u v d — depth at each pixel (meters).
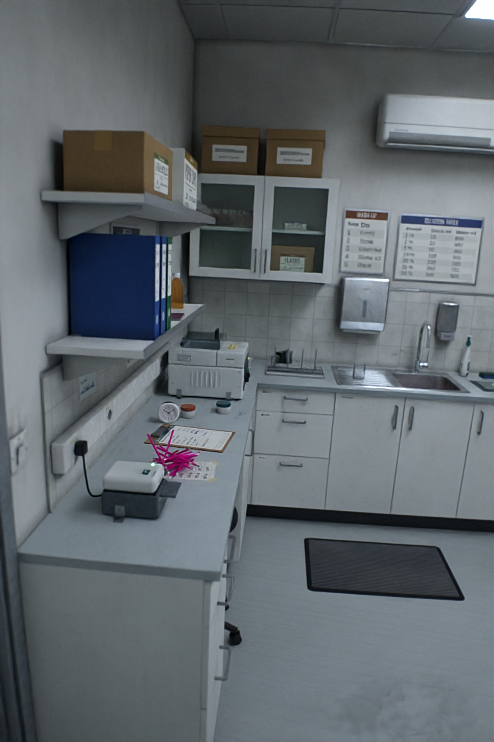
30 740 1.373
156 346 1.510
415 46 3.042
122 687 1.356
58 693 1.376
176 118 2.783
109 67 1.711
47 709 1.393
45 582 1.290
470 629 2.346
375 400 2.978
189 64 3.017
